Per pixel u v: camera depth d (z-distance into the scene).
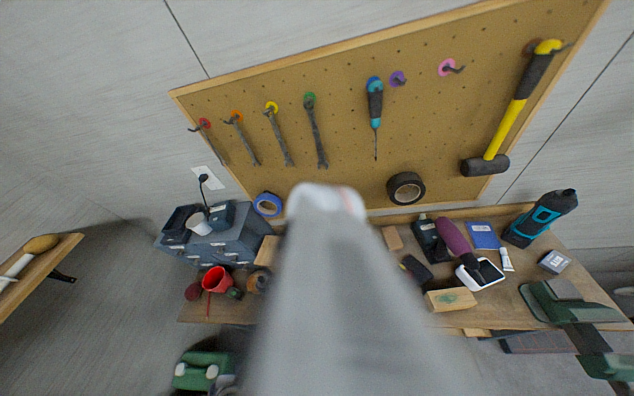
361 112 0.496
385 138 0.552
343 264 0.100
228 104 0.495
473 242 0.764
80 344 0.811
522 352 1.064
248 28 0.395
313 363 0.052
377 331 0.066
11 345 0.655
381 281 0.094
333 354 0.055
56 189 0.793
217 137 0.573
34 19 0.398
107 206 0.925
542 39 0.371
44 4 0.379
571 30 0.360
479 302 0.645
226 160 0.640
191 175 0.736
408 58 0.404
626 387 0.438
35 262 0.613
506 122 0.452
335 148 0.586
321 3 0.362
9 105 0.546
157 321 1.118
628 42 0.387
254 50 0.423
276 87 0.458
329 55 0.405
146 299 1.074
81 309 0.825
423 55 0.399
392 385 0.051
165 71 0.462
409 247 0.818
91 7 0.380
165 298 1.177
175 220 0.789
